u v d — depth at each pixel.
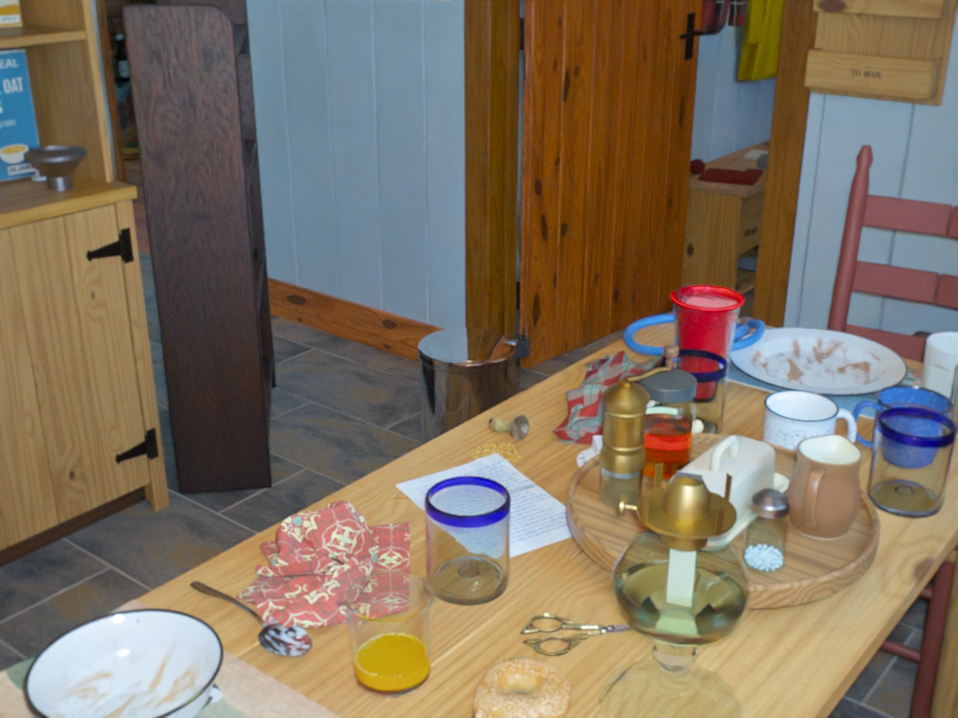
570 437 1.456
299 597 1.107
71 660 0.986
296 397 3.408
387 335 3.719
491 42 3.120
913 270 2.136
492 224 3.332
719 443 1.198
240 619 1.113
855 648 1.073
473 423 1.528
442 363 2.759
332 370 3.603
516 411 1.564
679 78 3.762
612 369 1.578
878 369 1.663
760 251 2.789
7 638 2.300
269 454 2.873
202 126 2.508
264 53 3.699
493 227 3.340
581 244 3.626
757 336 1.722
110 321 2.530
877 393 1.429
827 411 1.416
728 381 1.660
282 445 3.110
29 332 2.376
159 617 1.018
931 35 2.375
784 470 1.321
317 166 3.707
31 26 2.446
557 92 3.336
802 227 2.705
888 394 1.454
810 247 2.708
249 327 2.709
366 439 3.146
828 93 2.551
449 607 1.132
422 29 3.251
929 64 2.342
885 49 2.442
